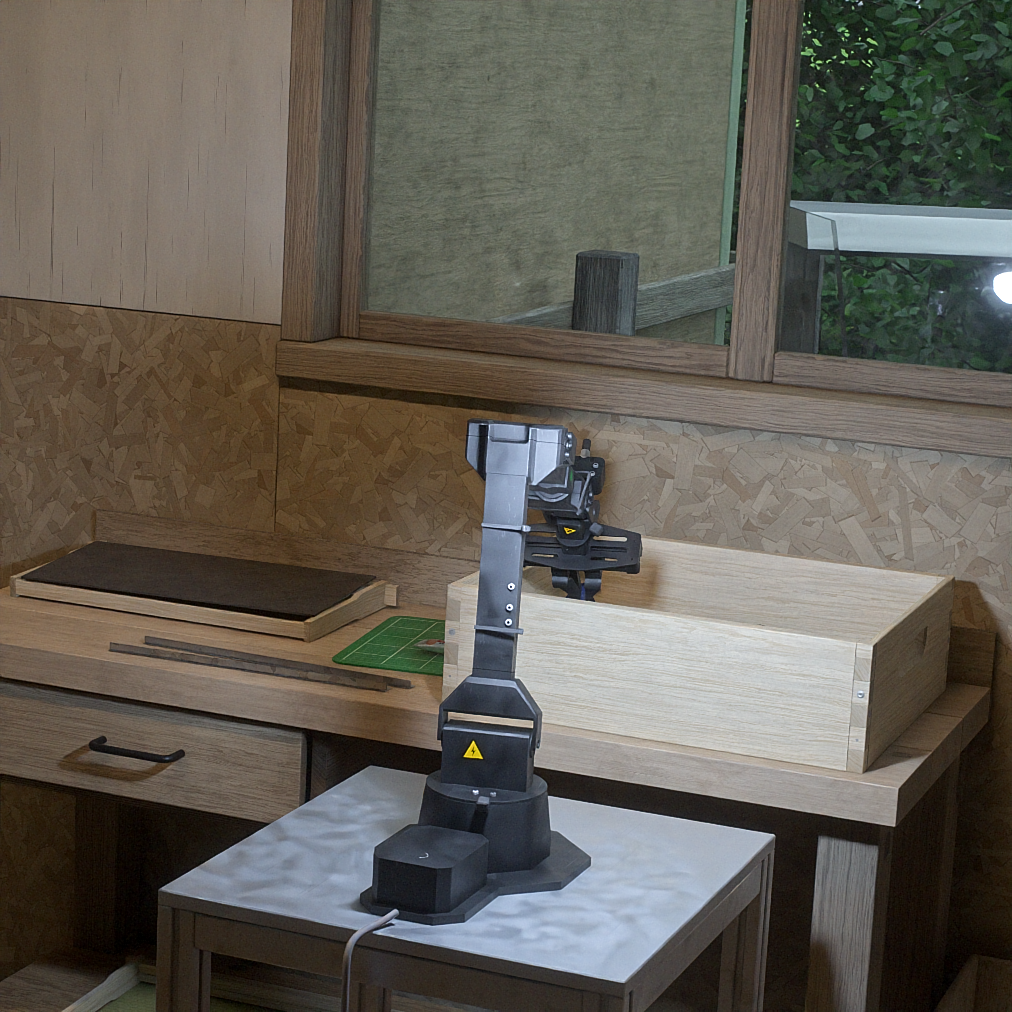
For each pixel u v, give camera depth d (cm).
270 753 303.1
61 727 314.0
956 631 317.7
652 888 251.6
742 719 281.3
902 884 316.8
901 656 293.1
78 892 364.6
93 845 362.3
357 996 288.8
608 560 327.0
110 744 311.6
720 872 257.4
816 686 277.4
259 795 304.6
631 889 251.0
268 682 302.0
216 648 312.6
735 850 264.6
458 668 293.6
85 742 313.0
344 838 261.9
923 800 314.1
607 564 293.9
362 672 304.6
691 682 282.9
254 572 342.2
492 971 231.8
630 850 262.8
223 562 346.7
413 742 294.2
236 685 302.1
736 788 279.8
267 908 240.5
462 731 253.7
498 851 250.7
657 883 253.2
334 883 248.3
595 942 236.1
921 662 299.3
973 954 319.9
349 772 309.0
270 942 240.5
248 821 309.1
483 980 232.4
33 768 316.5
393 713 294.6
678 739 284.6
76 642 315.9
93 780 313.4
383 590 341.2
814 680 277.4
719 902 252.8
